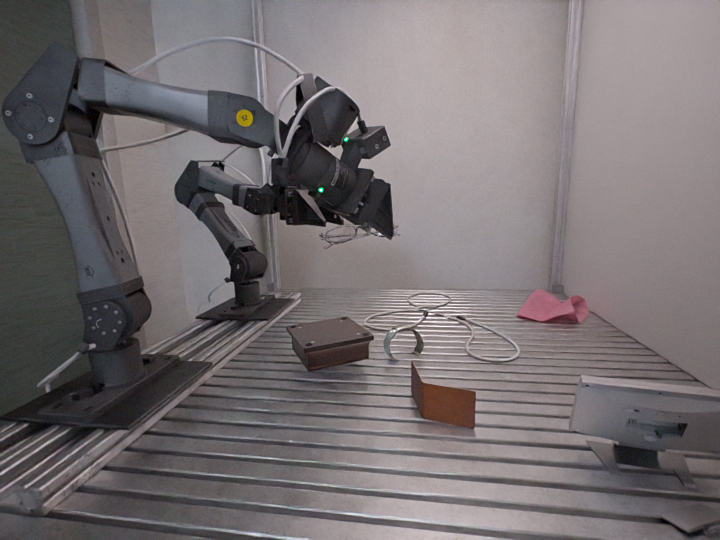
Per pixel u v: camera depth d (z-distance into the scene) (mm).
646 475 401
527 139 1186
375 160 1267
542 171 1198
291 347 786
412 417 519
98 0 1068
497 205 1239
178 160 1369
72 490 395
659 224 704
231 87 1289
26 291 903
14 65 874
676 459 420
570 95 1089
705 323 589
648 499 369
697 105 609
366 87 1226
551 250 1194
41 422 471
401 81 1207
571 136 1104
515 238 1251
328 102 485
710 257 580
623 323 826
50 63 438
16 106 443
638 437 403
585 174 1019
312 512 367
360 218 541
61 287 992
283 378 648
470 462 427
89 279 494
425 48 1178
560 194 1139
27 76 438
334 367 685
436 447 455
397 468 421
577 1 1042
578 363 676
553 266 1183
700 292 600
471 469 416
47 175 465
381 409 541
